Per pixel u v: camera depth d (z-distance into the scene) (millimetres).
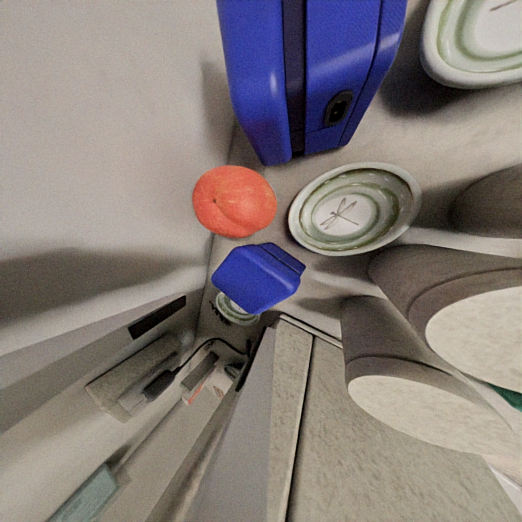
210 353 381
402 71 89
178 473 111
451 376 67
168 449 599
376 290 144
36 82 63
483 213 80
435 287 58
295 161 133
